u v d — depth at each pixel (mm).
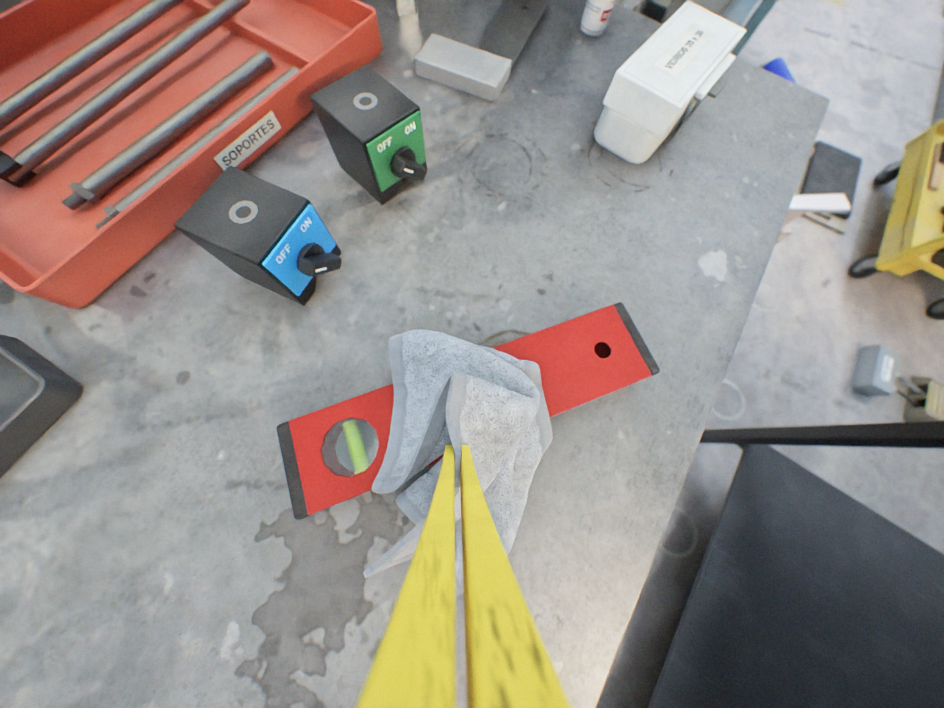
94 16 284
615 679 850
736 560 747
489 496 163
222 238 169
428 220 244
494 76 276
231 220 172
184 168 213
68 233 221
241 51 284
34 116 251
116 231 200
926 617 730
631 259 242
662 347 222
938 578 756
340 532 178
